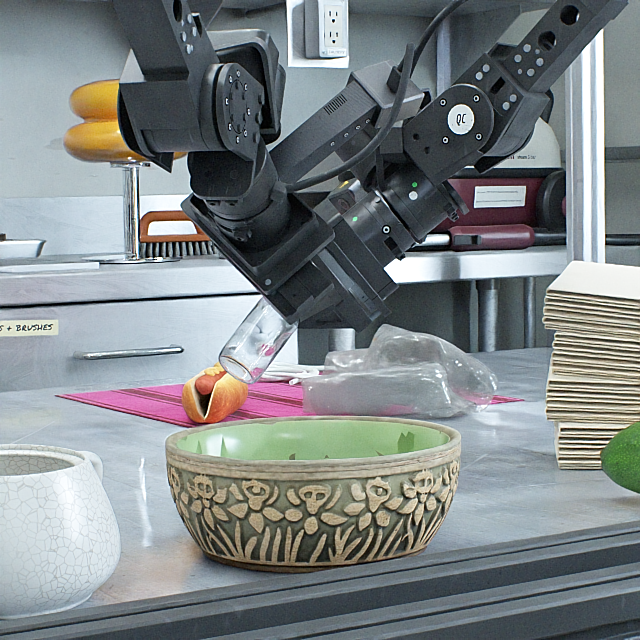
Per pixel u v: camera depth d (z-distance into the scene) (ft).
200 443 3.503
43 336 6.855
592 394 4.268
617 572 2.557
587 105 7.433
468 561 2.657
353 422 3.631
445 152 4.159
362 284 4.301
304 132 3.839
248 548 3.140
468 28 10.089
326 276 4.276
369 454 3.614
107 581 3.116
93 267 7.153
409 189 4.289
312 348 10.000
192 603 2.440
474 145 4.111
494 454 4.522
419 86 10.289
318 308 4.377
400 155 4.239
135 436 4.993
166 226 9.352
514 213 9.036
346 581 2.537
